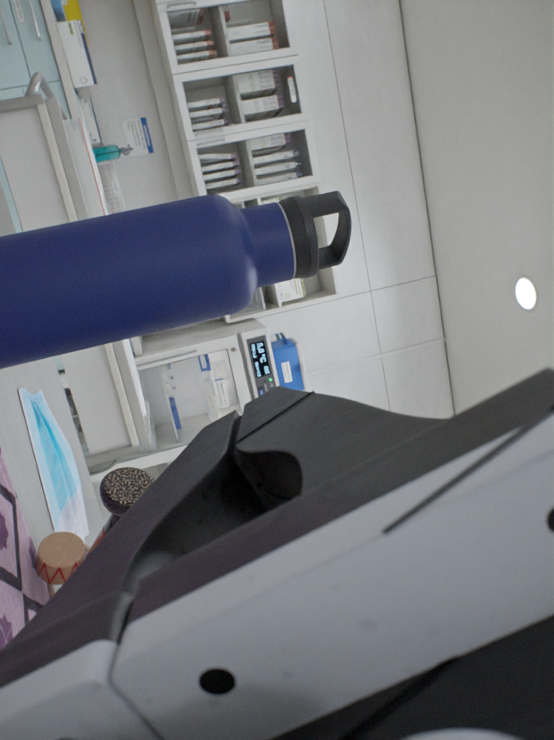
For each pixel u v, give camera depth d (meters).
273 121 3.331
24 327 0.309
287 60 3.283
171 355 3.169
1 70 2.794
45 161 1.379
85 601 0.078
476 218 3.497
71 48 2.901
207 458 0.102
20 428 0.506
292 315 3.976
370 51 3.748
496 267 3.421
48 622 0.079
